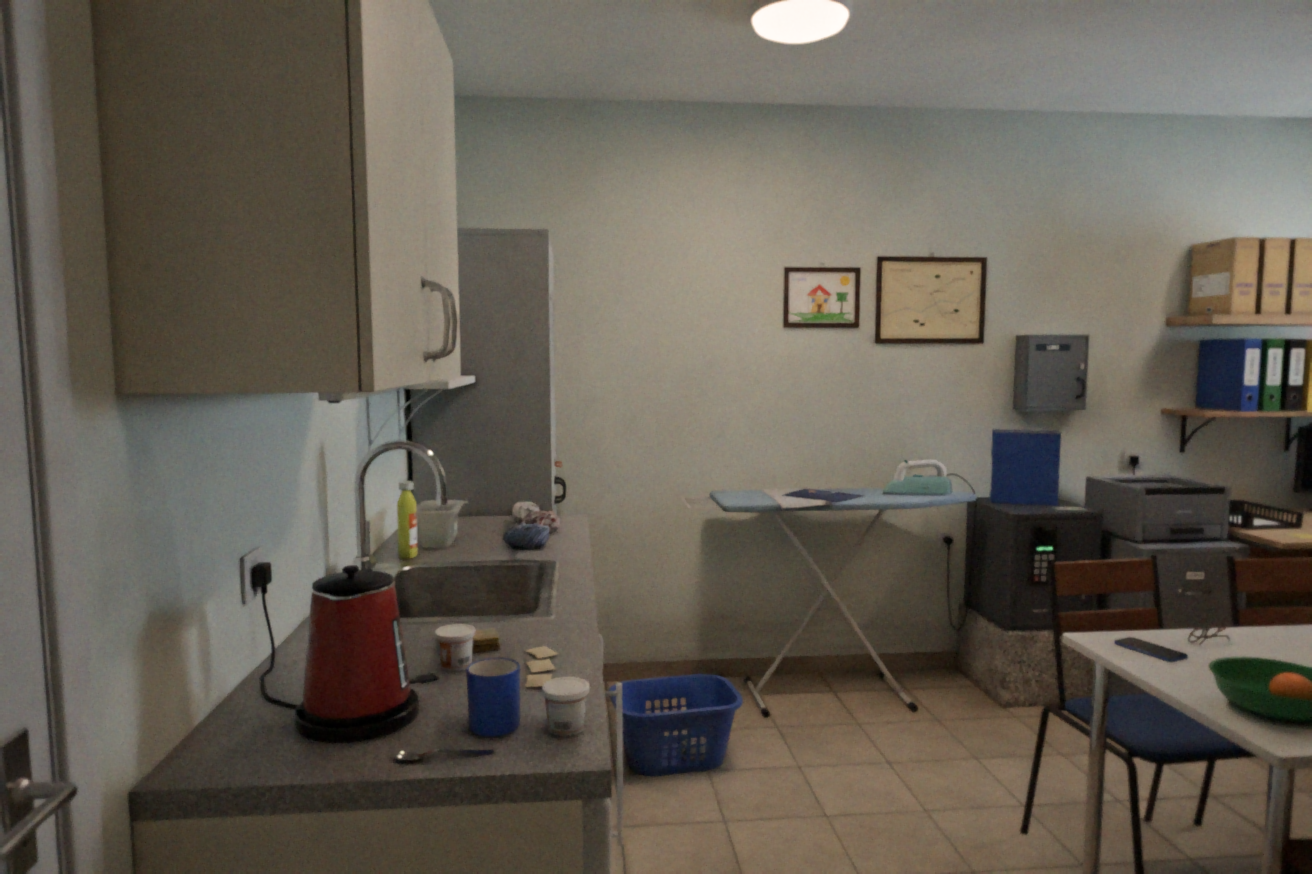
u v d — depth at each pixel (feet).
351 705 4.070
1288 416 12.241
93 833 3.260
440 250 5.503
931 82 11.144
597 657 5.190
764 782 9.660
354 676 4.073
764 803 9.207
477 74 10.796
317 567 6.290
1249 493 13.337
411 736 4.116
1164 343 12.962
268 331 3.566
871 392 12.620
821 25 8.606
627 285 12.138
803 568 12.794
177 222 3.491
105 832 3.427
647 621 12.655
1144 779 9.713
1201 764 10.067
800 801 9.247
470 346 9.629
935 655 13.095
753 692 12.067
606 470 12.375
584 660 5.140
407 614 7.366
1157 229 12.772
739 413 12.470
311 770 3.779
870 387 12.611
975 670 12.457
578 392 12.225
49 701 3.078
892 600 12.974
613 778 9.757
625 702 10.430
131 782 3.631
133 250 3.486
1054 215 12.606
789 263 12.318
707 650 12.785
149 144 3.452
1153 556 8.506
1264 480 13.338
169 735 3.974
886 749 10.464
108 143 3.437
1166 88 11.411
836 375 12.546
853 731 10.967
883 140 12.265
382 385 3.782
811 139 12.170
